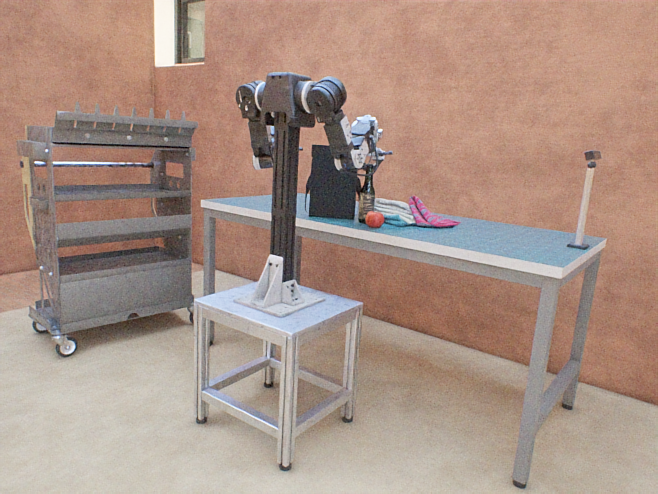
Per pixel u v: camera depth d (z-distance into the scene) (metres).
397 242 1.710
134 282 2.425
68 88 3.548
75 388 2.001
